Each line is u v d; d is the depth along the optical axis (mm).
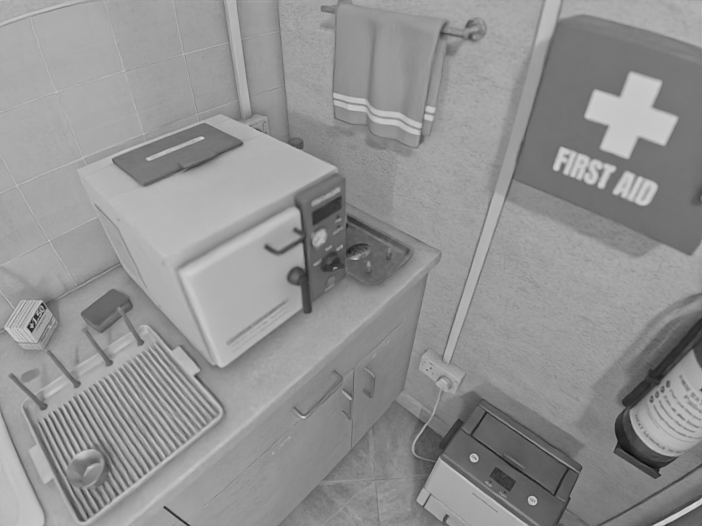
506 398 1167
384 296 921
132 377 751
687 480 814
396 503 1354
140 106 850
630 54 454
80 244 892
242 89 1010
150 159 758
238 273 645
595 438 991
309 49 993
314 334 839
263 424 788
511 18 637
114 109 810
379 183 1073
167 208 653
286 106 1168
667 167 490
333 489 1390
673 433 625
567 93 535
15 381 622
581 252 772
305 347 815
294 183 712
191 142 811
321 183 724
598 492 1085
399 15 702
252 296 701
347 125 1043
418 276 993
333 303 904
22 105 670
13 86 642
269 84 1084
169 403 713
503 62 688
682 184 486
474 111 779
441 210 972
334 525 1299
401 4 760
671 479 868
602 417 940
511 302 967
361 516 1321
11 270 791
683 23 469
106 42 731
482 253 932
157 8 770
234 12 886
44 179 765
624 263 719
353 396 1133
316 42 965
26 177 736
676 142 467
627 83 474
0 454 611
